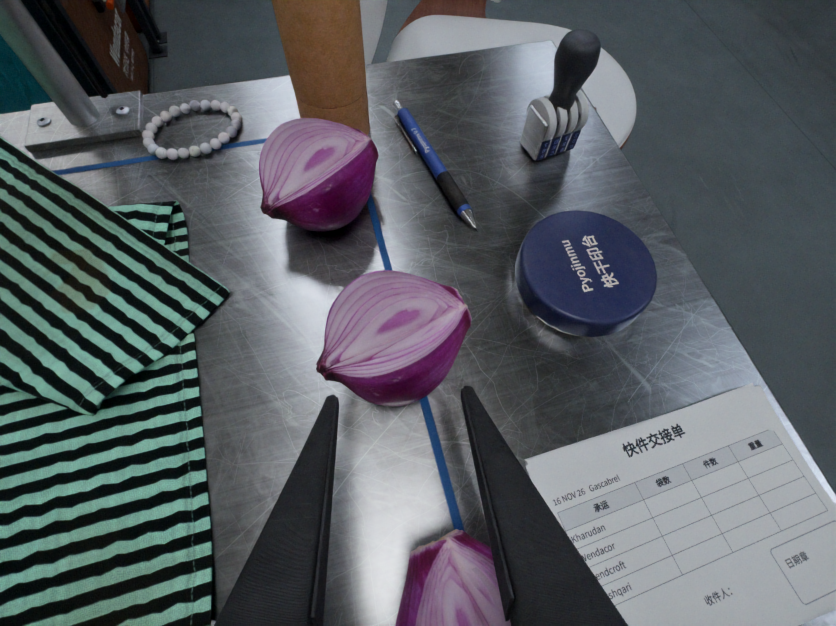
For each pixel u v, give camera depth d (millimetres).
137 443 244
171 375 262
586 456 247
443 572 183
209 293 287
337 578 221
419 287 237
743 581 222
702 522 234
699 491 241
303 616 126
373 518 234
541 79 397
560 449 251
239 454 245
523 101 383
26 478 235
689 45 1676
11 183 320
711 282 1203
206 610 206
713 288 1195
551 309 270
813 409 1053
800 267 1236
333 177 259
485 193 336
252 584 133
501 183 341
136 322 274
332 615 214
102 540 223
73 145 342
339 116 320
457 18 919
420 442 252
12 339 260
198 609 207
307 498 157
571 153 358
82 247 295
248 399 259
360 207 285
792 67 1638
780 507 239
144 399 255
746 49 1677
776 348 1121
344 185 264
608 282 278
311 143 283
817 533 234
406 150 353
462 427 256
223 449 246
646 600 217
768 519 236
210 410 256
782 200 1344
